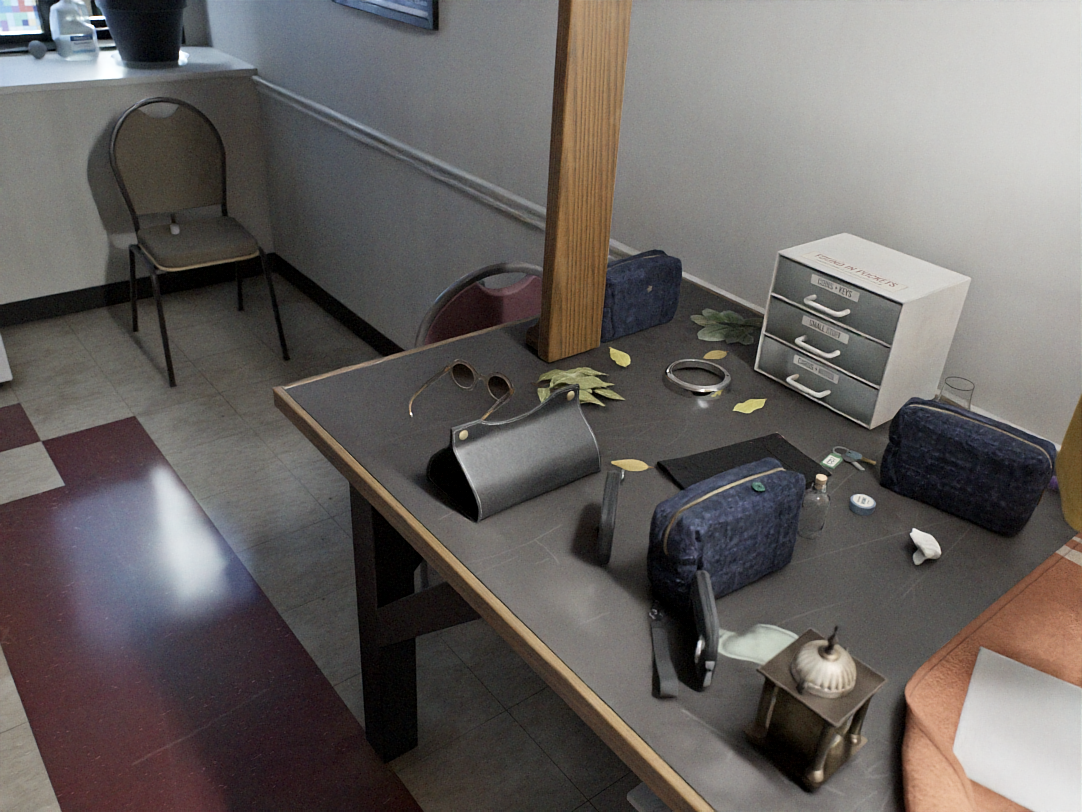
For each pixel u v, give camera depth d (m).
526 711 2.191
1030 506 1.346
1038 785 0.988
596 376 1.749
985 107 1.562
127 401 3.313
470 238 2.964
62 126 3.578
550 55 2.409
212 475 2.949
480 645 2.369
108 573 2.526
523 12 2.447
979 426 1.364
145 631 2.347
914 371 1.632
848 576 1.280
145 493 2.847
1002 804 0.967
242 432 3.177
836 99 1.782
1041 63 1.473
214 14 4.142
